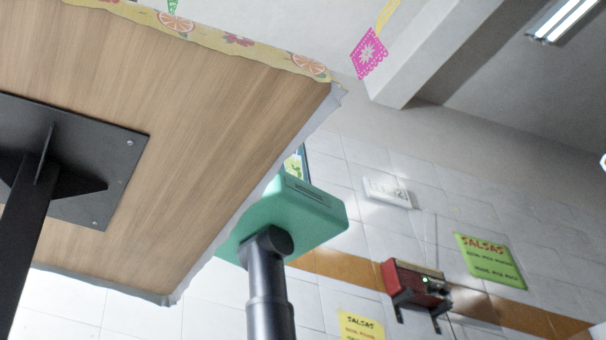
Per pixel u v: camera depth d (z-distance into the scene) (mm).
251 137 738
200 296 1977
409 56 3040
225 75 667
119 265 1041
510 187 3037
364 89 3394
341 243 2365
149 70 680
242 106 700
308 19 3218
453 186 2896
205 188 832
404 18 3118
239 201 842
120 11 625
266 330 1163
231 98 693
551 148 3503
